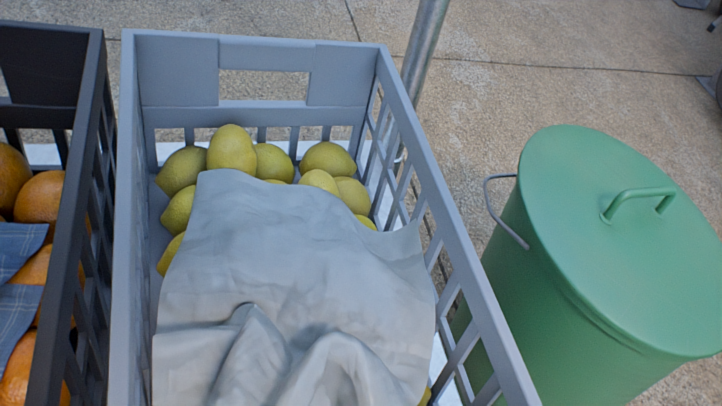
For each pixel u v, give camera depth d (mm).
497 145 1265
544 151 648
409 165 514
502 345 374
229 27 1240
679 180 1413
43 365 275
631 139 1473
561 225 568
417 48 608
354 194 567
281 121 587
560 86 1542
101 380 421
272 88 1148
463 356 435
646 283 549
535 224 568
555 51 1677
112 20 1131
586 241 563
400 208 543
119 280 317
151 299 486
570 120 1439
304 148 689
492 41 1592
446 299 456
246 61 517
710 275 590
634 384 588
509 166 1228
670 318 529
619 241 577
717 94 1668
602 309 519
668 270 572
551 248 551
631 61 1803
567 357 591
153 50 478
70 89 476
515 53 1588
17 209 437
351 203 563
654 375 573
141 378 370
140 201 455
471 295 411
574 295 538
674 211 647
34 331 377
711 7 2451
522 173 618
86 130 380
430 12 576
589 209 598
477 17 1663
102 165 443
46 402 266
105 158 469
